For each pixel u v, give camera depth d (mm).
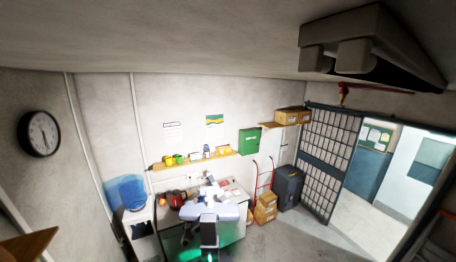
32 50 300
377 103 1676
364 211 2693
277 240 2198
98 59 514
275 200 2444
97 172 1443
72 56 416
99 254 1156
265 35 250
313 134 2575
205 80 1753
